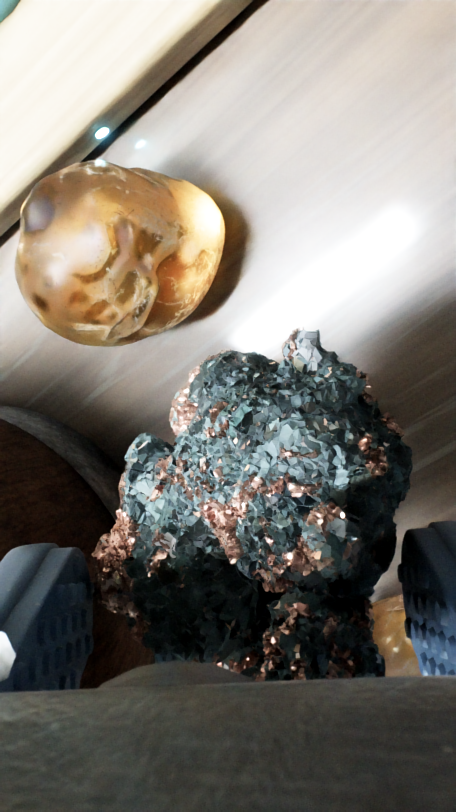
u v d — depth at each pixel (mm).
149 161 174
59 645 87
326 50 153
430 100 148
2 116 166
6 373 205
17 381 204
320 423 75
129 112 166
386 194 155
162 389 187
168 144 171
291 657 74
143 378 188
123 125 175
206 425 81
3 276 198
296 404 77
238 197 168
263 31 157
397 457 82
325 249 163
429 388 161
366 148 155
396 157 153
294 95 158
